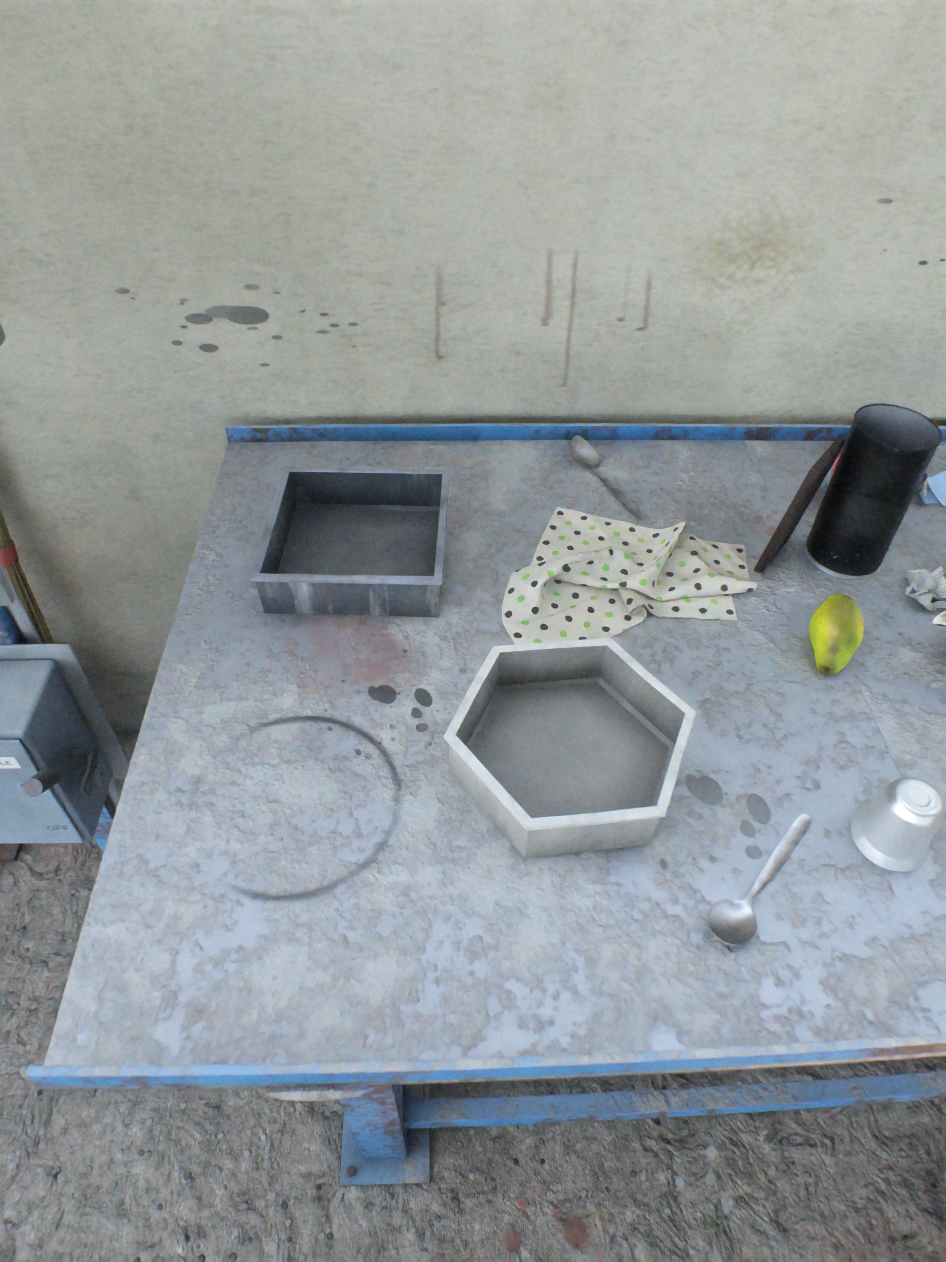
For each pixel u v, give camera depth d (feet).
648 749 2.816
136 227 3.503
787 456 4.112
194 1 2.927
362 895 2.445
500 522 3.689
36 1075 1.992
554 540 3.604
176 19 2.965
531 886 2.478
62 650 3.396
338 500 3.686
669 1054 2.068
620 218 3.566
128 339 3.871
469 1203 4.048
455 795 2.696
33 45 2.993
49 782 3.162
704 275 3.763
